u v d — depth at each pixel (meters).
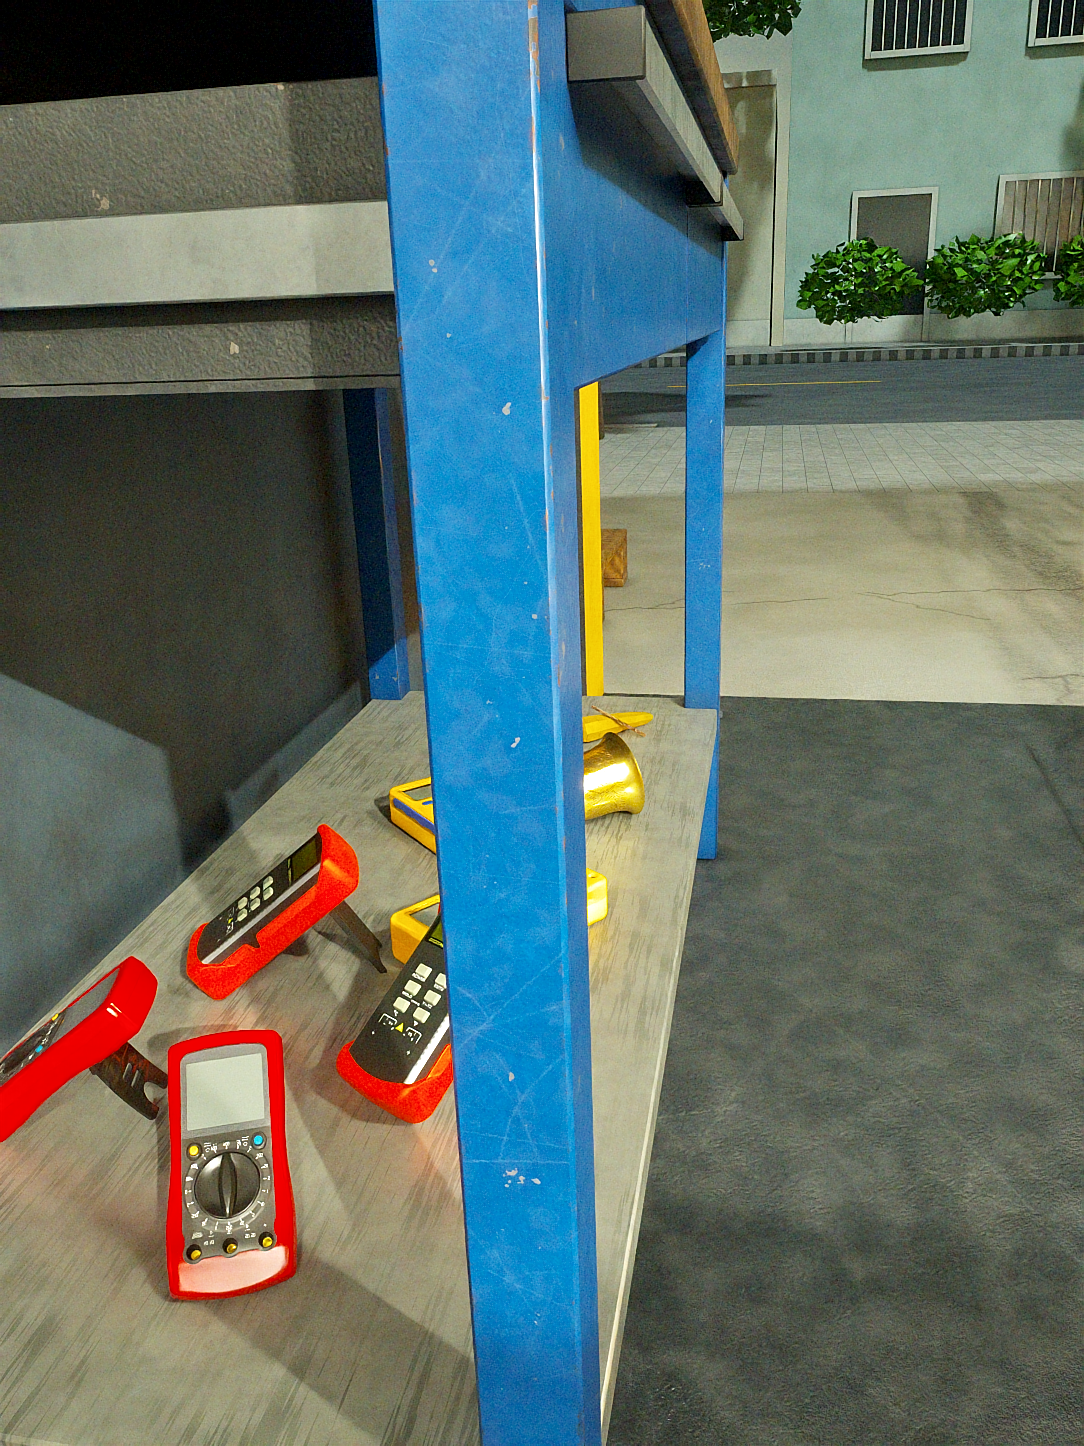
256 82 0.722
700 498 1.413
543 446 0.337
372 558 1.522
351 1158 0.721
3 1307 0.621
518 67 0.304
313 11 0.562
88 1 0.530
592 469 2.058
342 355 0.418
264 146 0.398
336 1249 0.651
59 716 0.947
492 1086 0.419
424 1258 0.642
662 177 0.655
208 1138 0.650
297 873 0.894
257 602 1.304
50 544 0.928
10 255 0.417
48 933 0.942
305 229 0.393
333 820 1.211
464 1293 0.618
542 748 0.370
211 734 1.206
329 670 1.523
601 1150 0.720
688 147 0.538
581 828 0.415
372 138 0.391
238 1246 0.620
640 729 1.439
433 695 0.371
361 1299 0.617
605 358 0.464
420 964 0.781
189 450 1.143
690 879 1.070
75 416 0.956
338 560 1.542
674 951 0.939
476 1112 0.424
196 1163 0.641
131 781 1.057
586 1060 0.445
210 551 1.192
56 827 0.948
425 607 0.361
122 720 1.039
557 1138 0.421
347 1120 0.756
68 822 0.964
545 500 0.342
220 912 1.030
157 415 1.082
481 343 0.330
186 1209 0.628
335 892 0.877
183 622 1.142
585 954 0.434
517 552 0.349
